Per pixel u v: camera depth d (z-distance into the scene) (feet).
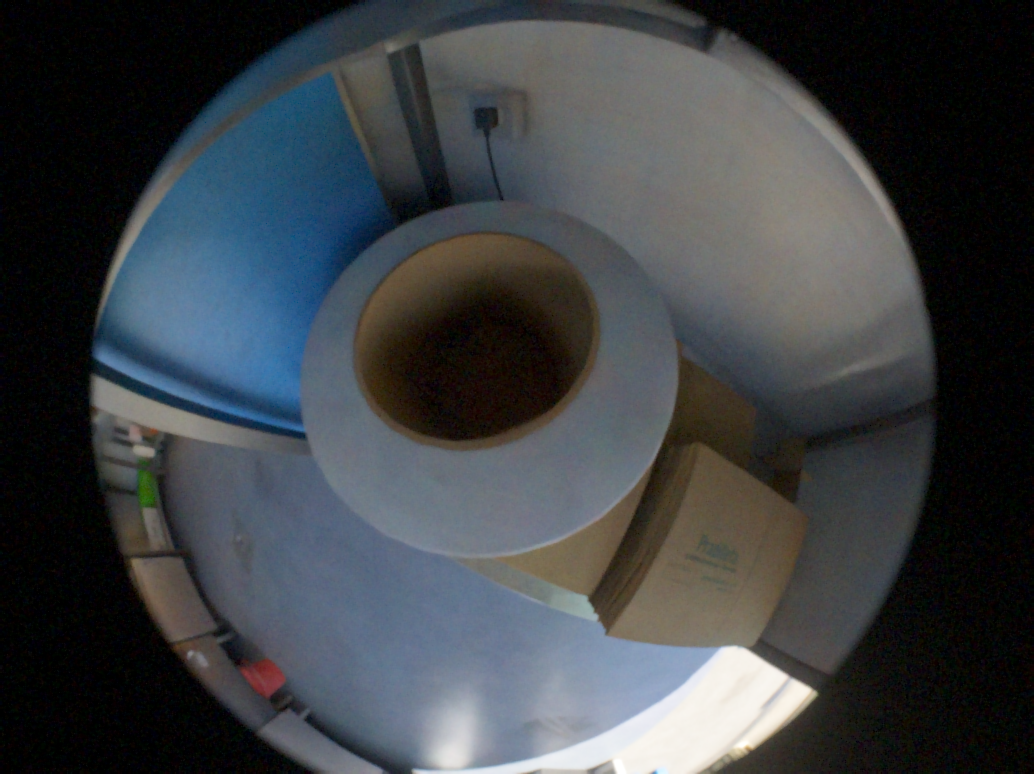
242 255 0.548
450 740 0.888
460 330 1.186
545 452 0.502
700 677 1.067
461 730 1.004
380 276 0.655
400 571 1.733
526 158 1.007
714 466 0.878
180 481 1.757
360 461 0.501
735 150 0.381
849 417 0.740
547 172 1.055
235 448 2.035
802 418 1.281
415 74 0.409
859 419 0.629
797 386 1.130
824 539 0.650
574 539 0.923
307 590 1.577
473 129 0.798
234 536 1.651
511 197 1.343
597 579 0.863
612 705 1.120
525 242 0.666
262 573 1.550
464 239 0.684
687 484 0.872
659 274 1.338
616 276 0.630
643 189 0.880
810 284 0.575
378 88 0.549
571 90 0.507
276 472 1.966
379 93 0.595
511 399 1.098
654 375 0.544
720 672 1.012
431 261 0.719
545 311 0.930
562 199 1.201
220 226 0.345
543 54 0.334
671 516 0.864
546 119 0.717
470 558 1.222
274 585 1.524
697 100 0.277
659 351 0.561
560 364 1.061
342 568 1.705
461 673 1.384
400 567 1.744
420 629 1.550
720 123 0.312
